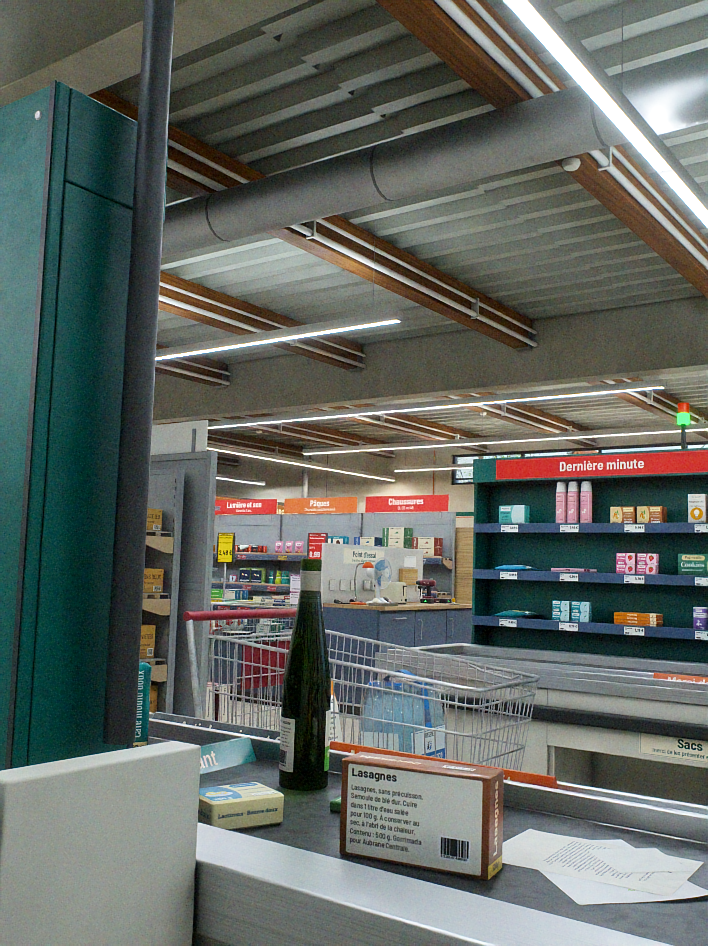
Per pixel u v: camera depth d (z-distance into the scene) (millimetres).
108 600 970
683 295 8604
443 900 821
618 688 2854
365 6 4519
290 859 923
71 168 949
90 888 808
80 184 958
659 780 3099
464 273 8198
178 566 5807
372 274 7334
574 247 7552
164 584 5841
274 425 16109
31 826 763
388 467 19112
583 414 15067
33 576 898
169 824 883
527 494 3914
